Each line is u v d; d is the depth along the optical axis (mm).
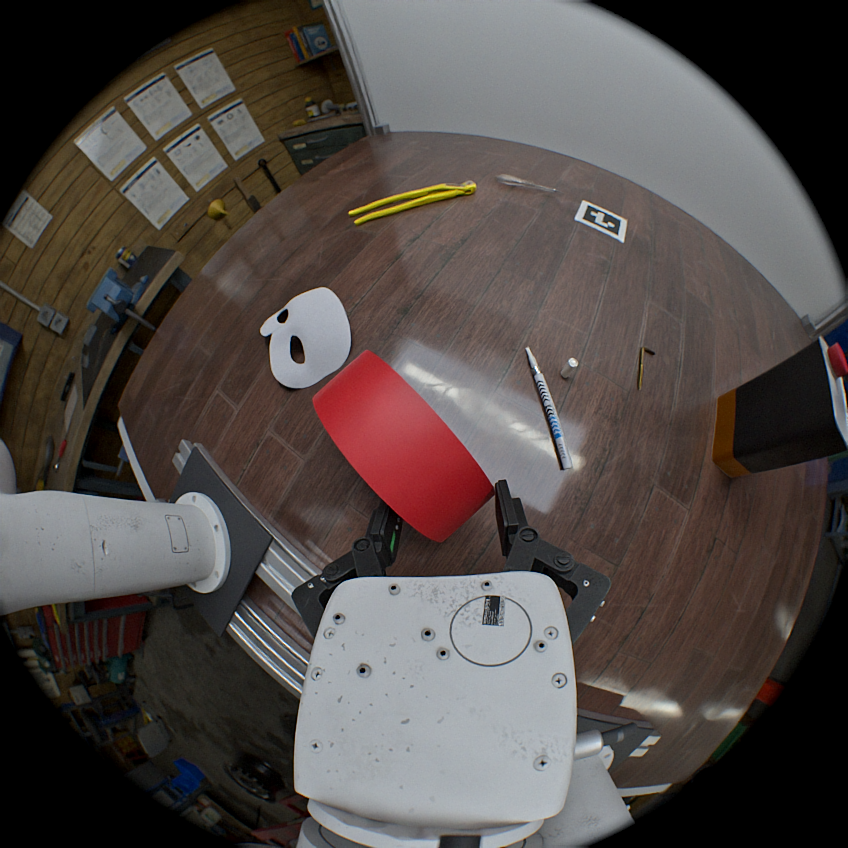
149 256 602
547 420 266
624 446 242
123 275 656
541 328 294
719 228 269
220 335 393
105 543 108
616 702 151
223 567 223
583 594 87
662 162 256
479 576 98
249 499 299
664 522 209
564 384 272
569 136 359
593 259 311
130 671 967
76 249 377
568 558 103
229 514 248
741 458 160
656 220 319
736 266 259
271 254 433
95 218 381
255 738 774
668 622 171
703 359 241
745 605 130
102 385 476
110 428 867
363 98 440
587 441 252
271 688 901
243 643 211
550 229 338
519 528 129
